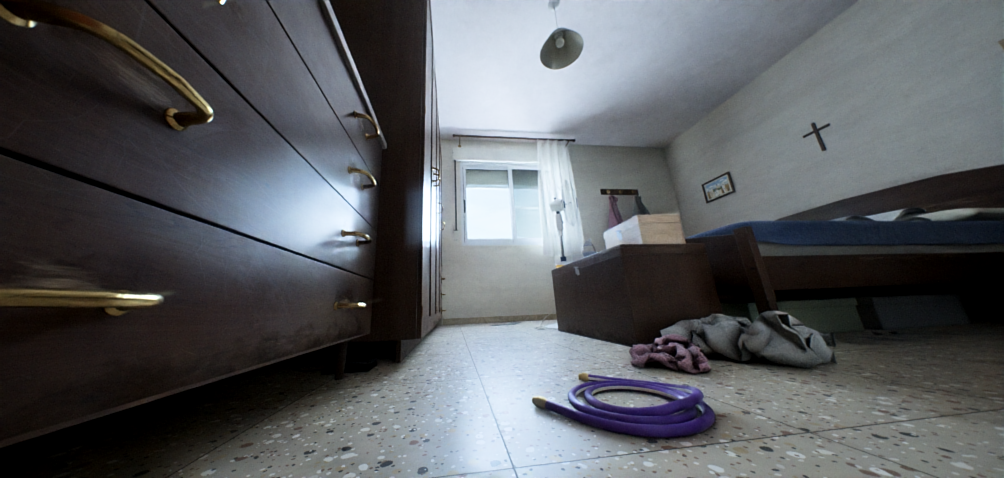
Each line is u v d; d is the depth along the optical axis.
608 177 3.643
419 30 1.333
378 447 0.360
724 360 0.771
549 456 0.323
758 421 0.390
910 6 1.800
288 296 0.407
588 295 1.368
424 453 0.341
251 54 0.337
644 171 3.743
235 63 0.312
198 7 0.266
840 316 1.220
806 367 0.649
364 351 1.221
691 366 0.669
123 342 0.203
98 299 0.154
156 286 0.226
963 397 0.446
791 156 2.438
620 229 1.309
